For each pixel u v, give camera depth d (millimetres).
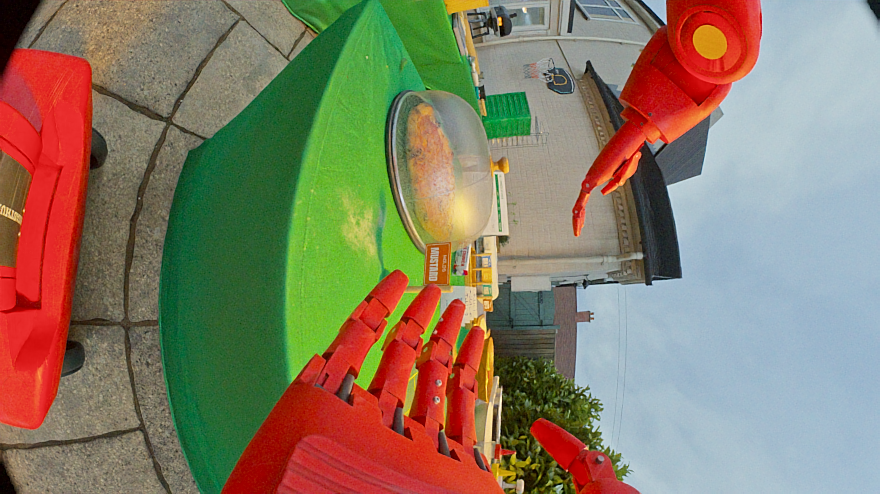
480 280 975
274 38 522
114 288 181
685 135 3015
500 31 2556
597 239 2488
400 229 323
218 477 201
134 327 226
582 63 2690
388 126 271
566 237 2601
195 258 245
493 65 3155
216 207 231
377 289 95
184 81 267
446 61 995
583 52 2698
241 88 478
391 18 695
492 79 3118
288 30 569
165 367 262
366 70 215
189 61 250
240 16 331
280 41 557
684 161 3892
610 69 2543
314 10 561
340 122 187
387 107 275
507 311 4372
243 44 406
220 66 363
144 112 186
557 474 1093
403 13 673
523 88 2954
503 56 3128
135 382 194
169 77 214
